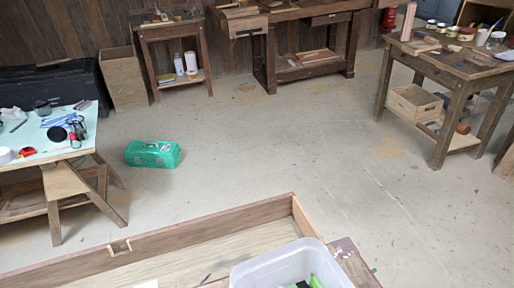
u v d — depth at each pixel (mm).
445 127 2438
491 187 2483
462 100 2287
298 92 3813
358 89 3794
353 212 2350
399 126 3167
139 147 2822
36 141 1960
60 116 2140
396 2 3649
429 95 2953
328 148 2951
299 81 4035
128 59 3379
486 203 2363
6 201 2220
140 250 1089
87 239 2280
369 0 3535
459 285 1897
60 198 2183
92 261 1051
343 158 2830
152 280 1054
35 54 3463
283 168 2764
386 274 1964
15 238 2327
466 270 1967
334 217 2322
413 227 2224
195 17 3327
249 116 3450
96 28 3492
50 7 3290
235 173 2743
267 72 3656
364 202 2420
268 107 3578
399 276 1951
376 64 4303
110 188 2674
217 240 1163
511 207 2329
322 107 3520
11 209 2132
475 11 4797
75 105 2224
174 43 3811
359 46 4606
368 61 4391
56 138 1900
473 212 2304
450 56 2381
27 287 1026
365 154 2858
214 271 1067
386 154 2844
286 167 2772
